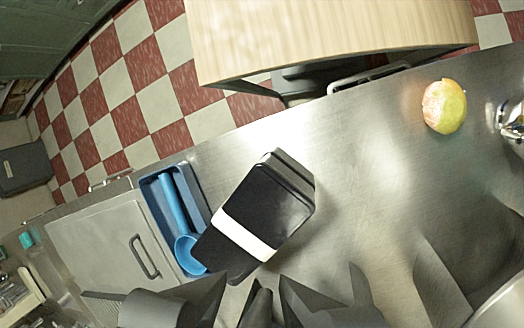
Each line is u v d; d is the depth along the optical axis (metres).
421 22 0.248
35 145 1.737
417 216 0.322
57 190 1.954
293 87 1.028
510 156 0.252
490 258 0.300
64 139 1.719
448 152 0.285
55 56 1.274
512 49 0.207
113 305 0.549
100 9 1.113
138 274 0.494
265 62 0.321
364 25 0.272
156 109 1.397
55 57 1.292
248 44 0.319
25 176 1.576
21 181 1.526
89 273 0.585
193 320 0.071
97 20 1.193
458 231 0.308
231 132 0.360
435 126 0.242
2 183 1.335
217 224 0.268
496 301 0.145
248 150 0.362
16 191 1.531
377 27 0.268
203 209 0.388
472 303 0.306
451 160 0.286
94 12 1.107
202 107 1.319
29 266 0.832
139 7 1.232
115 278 0.533
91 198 0.494
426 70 0.264
